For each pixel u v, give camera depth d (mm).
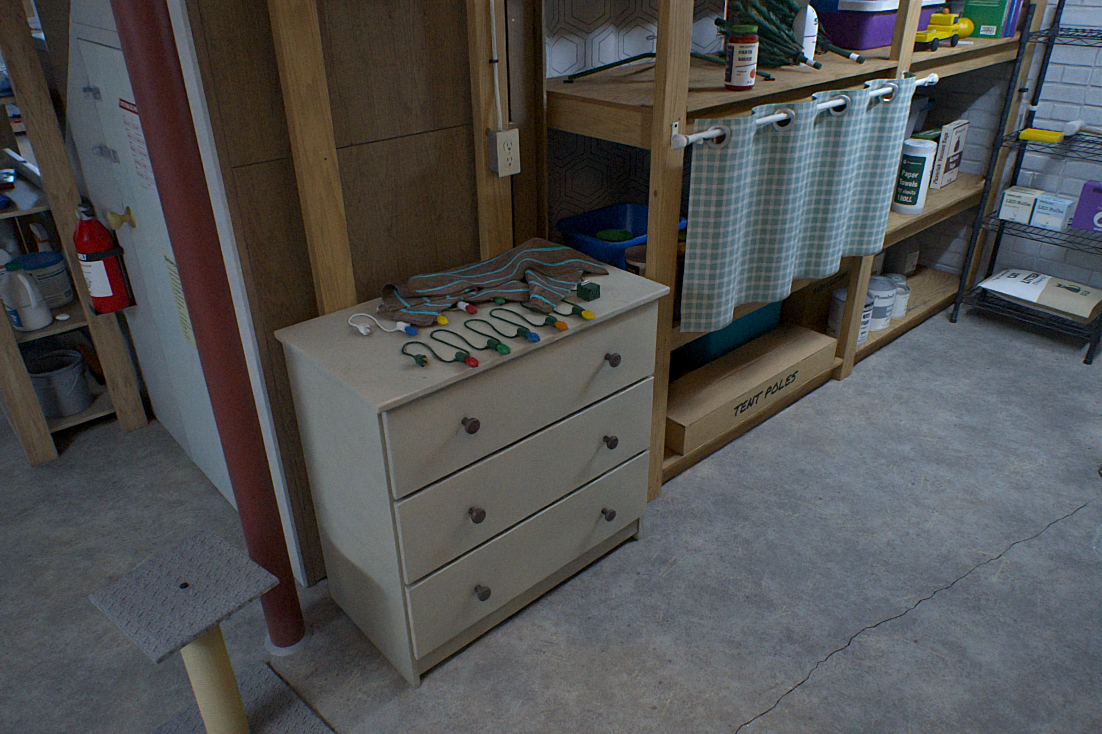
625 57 2851
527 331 1761
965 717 1865
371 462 1680
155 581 1600
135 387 2958
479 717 1883
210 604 1542
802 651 2043
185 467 2798
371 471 1696
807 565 2321
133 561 2376
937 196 3466
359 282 2025
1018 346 3525
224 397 1704
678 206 2151
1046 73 3450
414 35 1890
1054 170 3548
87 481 2733
